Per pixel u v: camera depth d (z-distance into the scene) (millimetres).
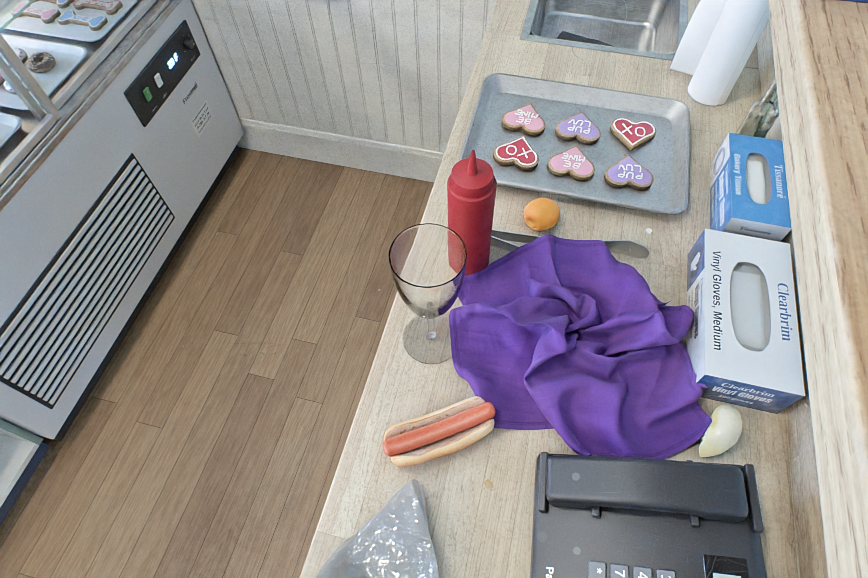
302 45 1665
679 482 503
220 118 1879
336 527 572
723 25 803
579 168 814
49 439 1538
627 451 591
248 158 2101
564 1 1249
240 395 1599
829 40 250
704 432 602
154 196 1630
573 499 526
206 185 1879
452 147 860
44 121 1239
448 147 860
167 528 1412
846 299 179
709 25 859
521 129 871
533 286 692
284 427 1547
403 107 1770
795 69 249
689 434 611
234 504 1440
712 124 878
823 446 171
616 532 528
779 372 593
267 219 1942
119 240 1520
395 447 575
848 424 161
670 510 498
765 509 575
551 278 695
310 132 1969
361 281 1800
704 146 853
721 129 872
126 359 1664
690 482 501
